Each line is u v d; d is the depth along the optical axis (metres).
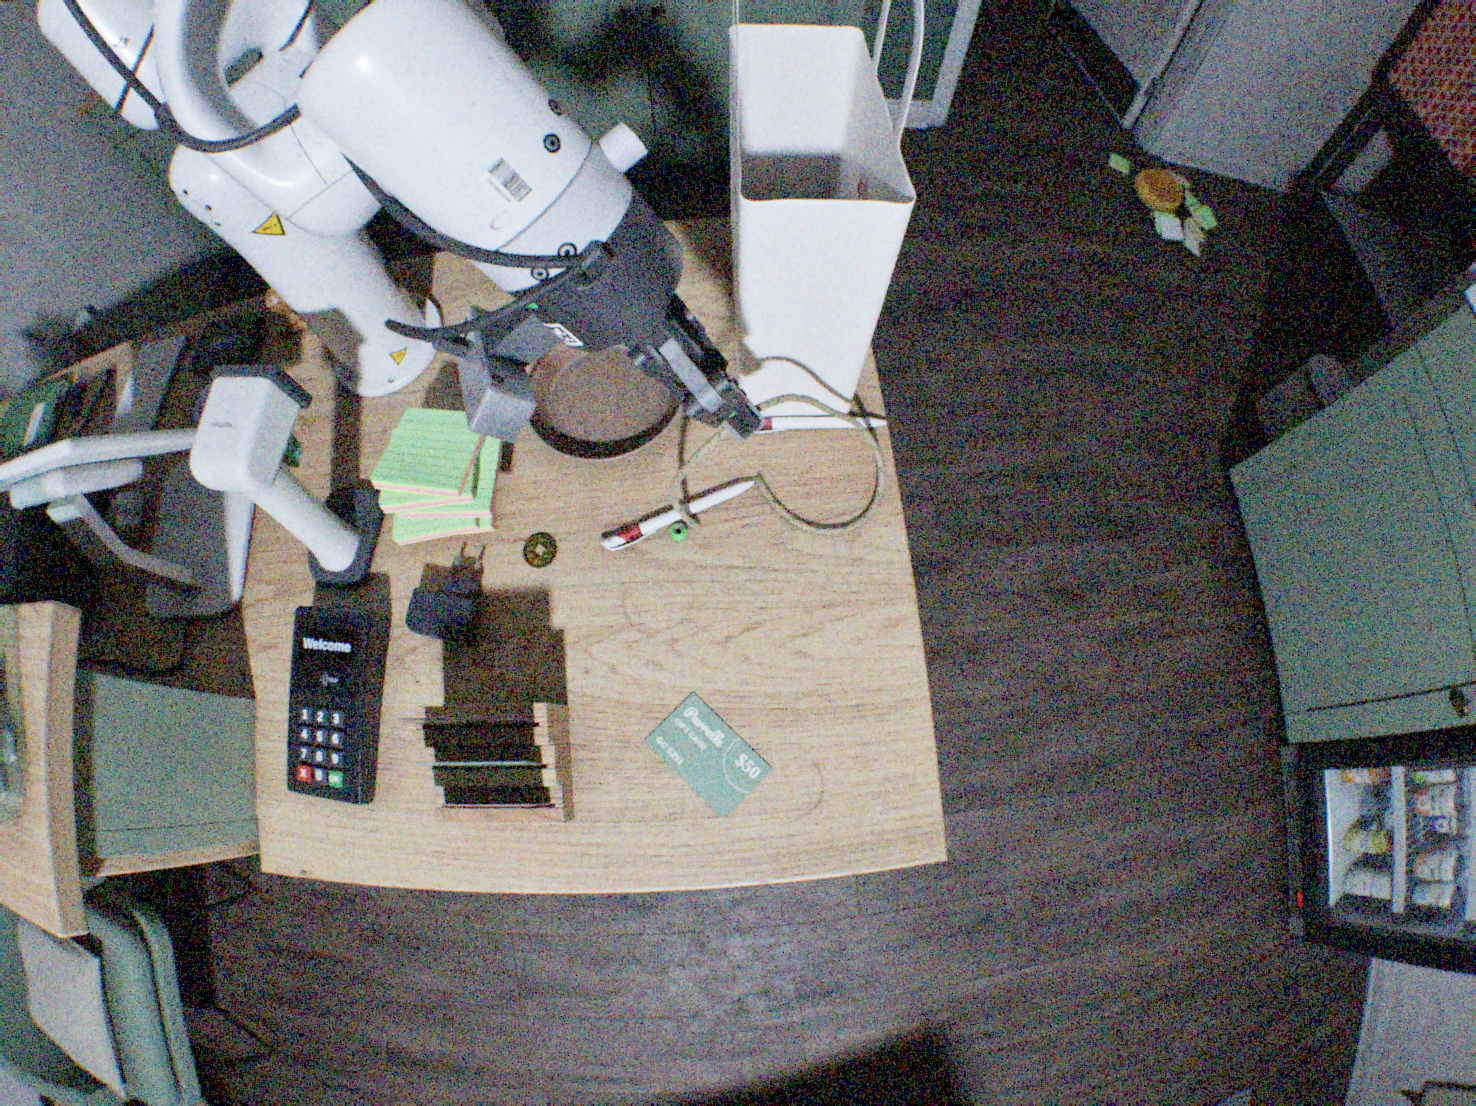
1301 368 1.230
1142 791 1.163
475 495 0.462
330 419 0.544
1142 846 1.128
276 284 0.397
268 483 0.361
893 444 1.379
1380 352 1.095
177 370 0.566
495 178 0.194
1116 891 1.102
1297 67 1.215
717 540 0.513
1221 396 1.453
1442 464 0.675
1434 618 0.714
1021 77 1.847
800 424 0.535
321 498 0.520
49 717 0.230
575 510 0.519
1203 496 1.363
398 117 0.163
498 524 0.514
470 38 0.161
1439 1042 0.617
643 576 0.504
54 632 0.245
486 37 0.167
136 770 0.308
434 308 0.568
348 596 0.494
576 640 0.488
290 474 0.404
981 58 1.873
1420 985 0.782
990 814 1.155
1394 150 1.376
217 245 1.395
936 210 1.598
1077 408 1.421
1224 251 1.627
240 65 0.890
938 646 1.252
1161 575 1.302
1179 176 1.696
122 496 0.478
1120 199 1.662
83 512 0.331
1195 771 1.172
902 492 1.346
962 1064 1.000
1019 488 1.355
